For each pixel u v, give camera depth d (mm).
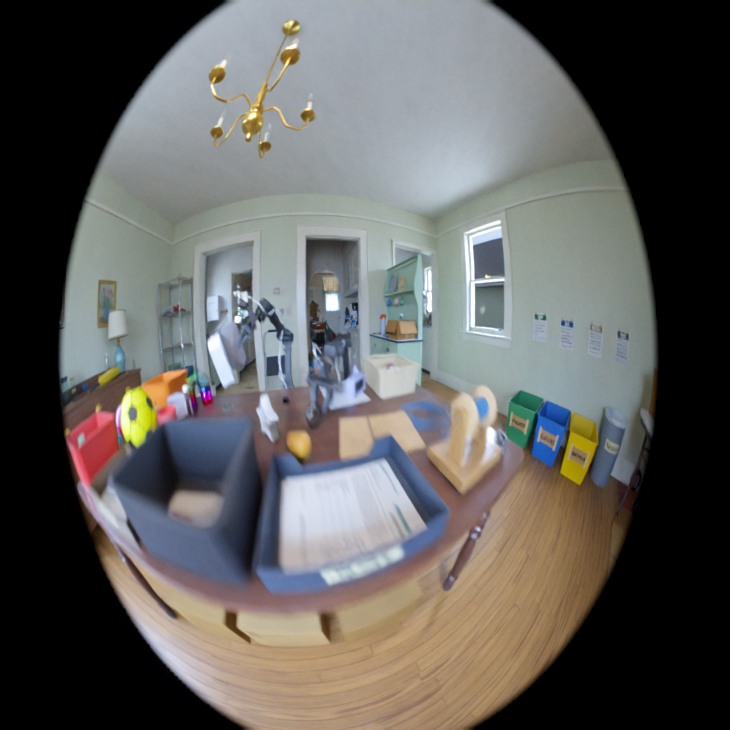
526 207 1210
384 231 2820
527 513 676
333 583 184
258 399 848
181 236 1627
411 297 2349
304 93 757
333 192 2378
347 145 1471
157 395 493
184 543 101
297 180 1955
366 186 2269
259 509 294
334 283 7897
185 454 284
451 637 292
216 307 3132
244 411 715
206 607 197
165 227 1270
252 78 428
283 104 802
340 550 240
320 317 8024
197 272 1874
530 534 530
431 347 3644
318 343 5102
